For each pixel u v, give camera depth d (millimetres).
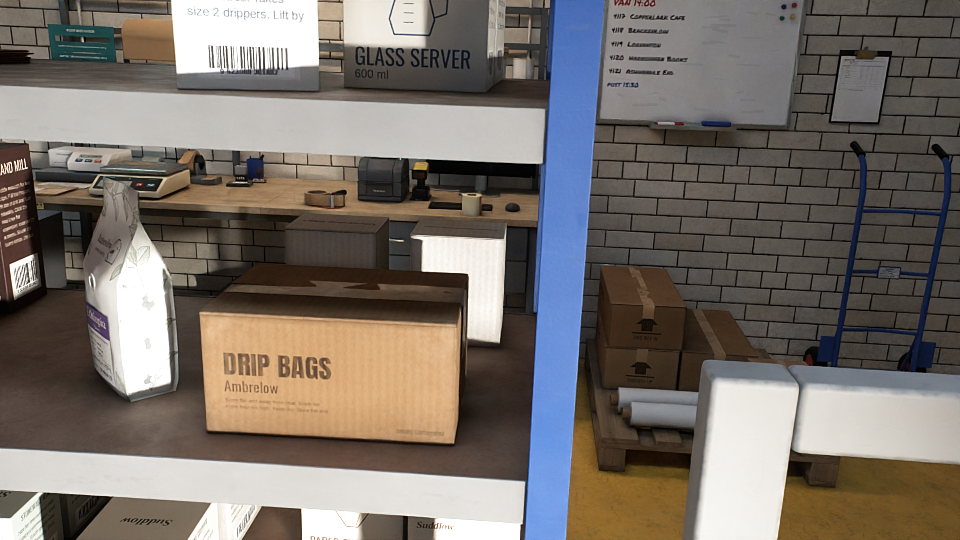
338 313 733
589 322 4321
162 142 639
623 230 4172
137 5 4054
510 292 3556
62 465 726
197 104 629
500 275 969
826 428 854
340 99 644
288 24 691
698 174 4065
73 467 726
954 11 3778
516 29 3944
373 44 768
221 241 4357
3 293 1051
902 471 3334
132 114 635
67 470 727
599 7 583
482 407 834
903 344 4222
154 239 4383
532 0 3880
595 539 2803
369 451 740
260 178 4058
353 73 777
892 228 4066
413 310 748
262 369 742
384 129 623
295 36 695
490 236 965
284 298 769
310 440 756
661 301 3586
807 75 3900
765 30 3848
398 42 766
